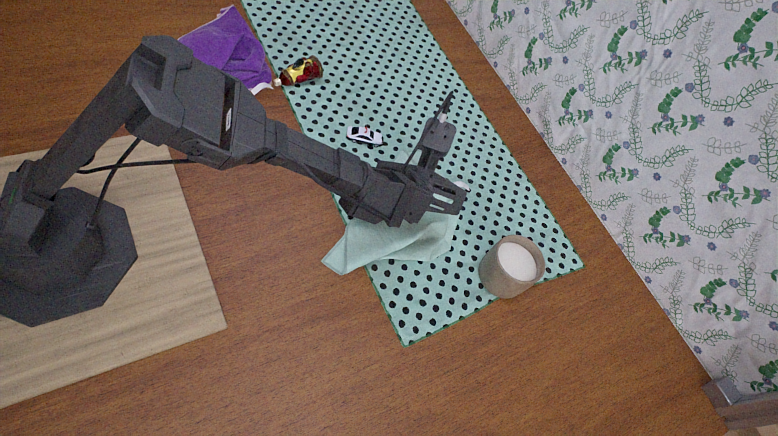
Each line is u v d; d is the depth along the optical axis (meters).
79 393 0.609
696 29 0.737
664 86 0.805
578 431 0.758
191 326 0.671
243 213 0.794
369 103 0.992
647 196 0.888
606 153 0.942
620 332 0.873
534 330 0.828
